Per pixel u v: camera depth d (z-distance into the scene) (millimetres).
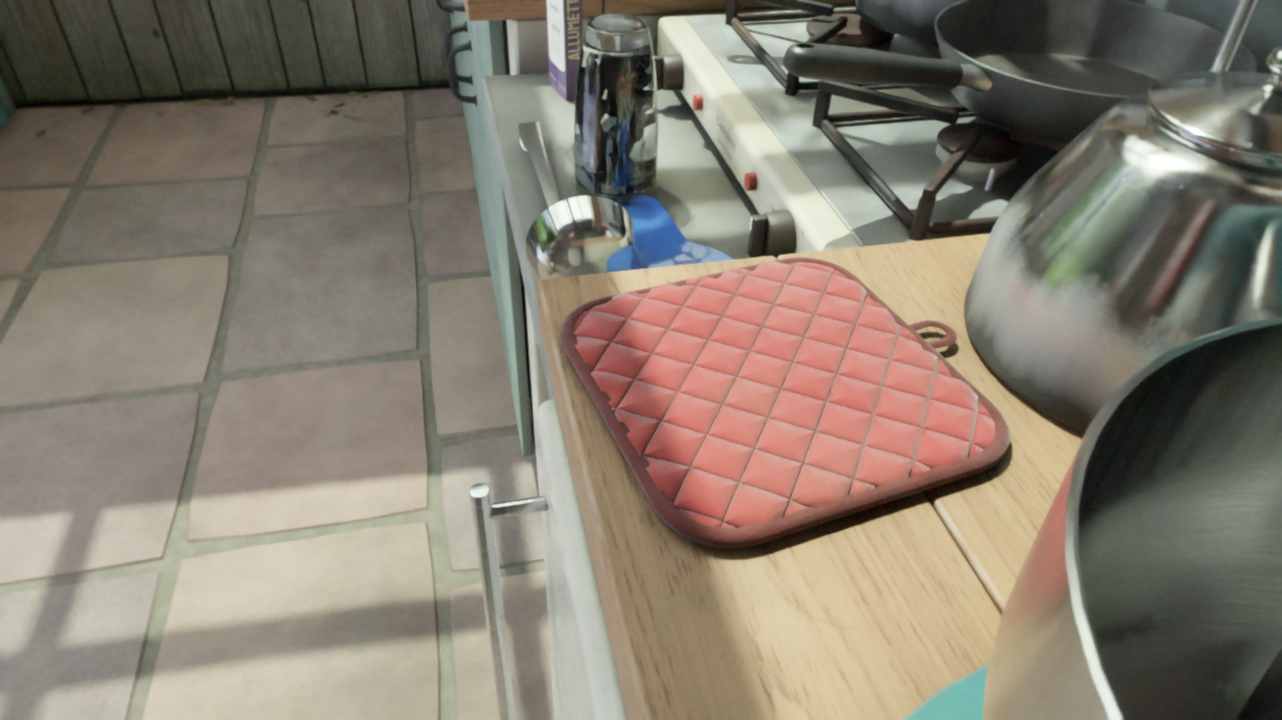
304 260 2175
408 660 1346
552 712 1287
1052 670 141
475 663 1345
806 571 376
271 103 2874
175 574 1460
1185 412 206
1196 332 397
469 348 1929
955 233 667
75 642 1357
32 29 2649
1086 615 135
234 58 2815
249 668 1329
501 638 605
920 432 428
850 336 485
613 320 490
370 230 2290
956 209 695
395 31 2868
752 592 367
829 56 597
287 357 1888
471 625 1395
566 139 916
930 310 527
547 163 833
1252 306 388
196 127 2711
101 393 1783
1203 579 244
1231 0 761
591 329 484
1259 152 384
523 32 1020
